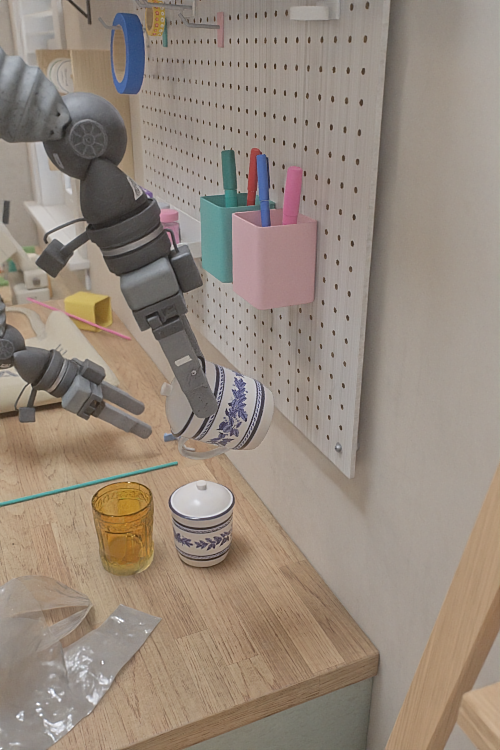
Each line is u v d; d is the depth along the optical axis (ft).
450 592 1.678
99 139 1.902
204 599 2.919
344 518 2.766
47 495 3.595
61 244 2.177
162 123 3.777
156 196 4.084
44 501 3.547
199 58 3.135
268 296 2.420
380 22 1.902
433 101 1.868
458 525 2.090
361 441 2.537
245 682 2.538
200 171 3.370
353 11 2.007
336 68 2.137
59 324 5.253
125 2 4.261
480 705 1.429
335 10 2.065
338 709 2.745
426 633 2.357
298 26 2.301
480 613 1.587
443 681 1.735
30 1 8.197
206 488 3.046
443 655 1.725
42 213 8.715
